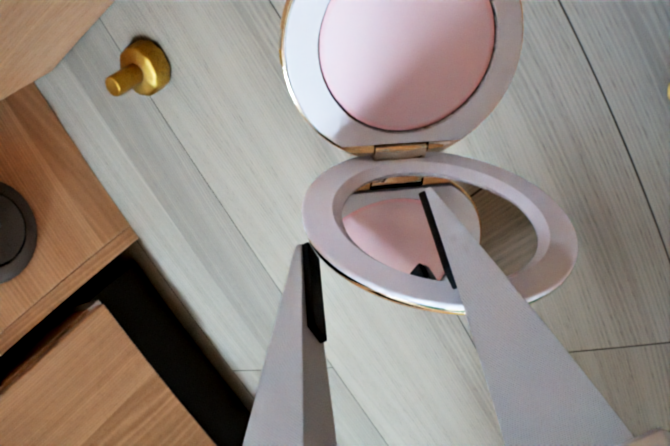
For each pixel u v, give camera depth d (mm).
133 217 587
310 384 136
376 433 578
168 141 489
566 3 268
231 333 613
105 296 606
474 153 346
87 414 523
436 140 208
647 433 85
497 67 200
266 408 131
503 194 199
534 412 100
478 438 499
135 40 441
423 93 198
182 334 659
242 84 410
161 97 463
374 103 196
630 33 259
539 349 110
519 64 300
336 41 182
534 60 294
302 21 175
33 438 485
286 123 410
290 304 156
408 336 470
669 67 258
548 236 177
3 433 469
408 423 540
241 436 685
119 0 425
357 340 507
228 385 687
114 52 462
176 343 652
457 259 140
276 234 484
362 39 184
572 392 99
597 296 355
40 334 588
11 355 584
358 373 535
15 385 484
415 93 198
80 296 780
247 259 524
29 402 489
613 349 370
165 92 457
